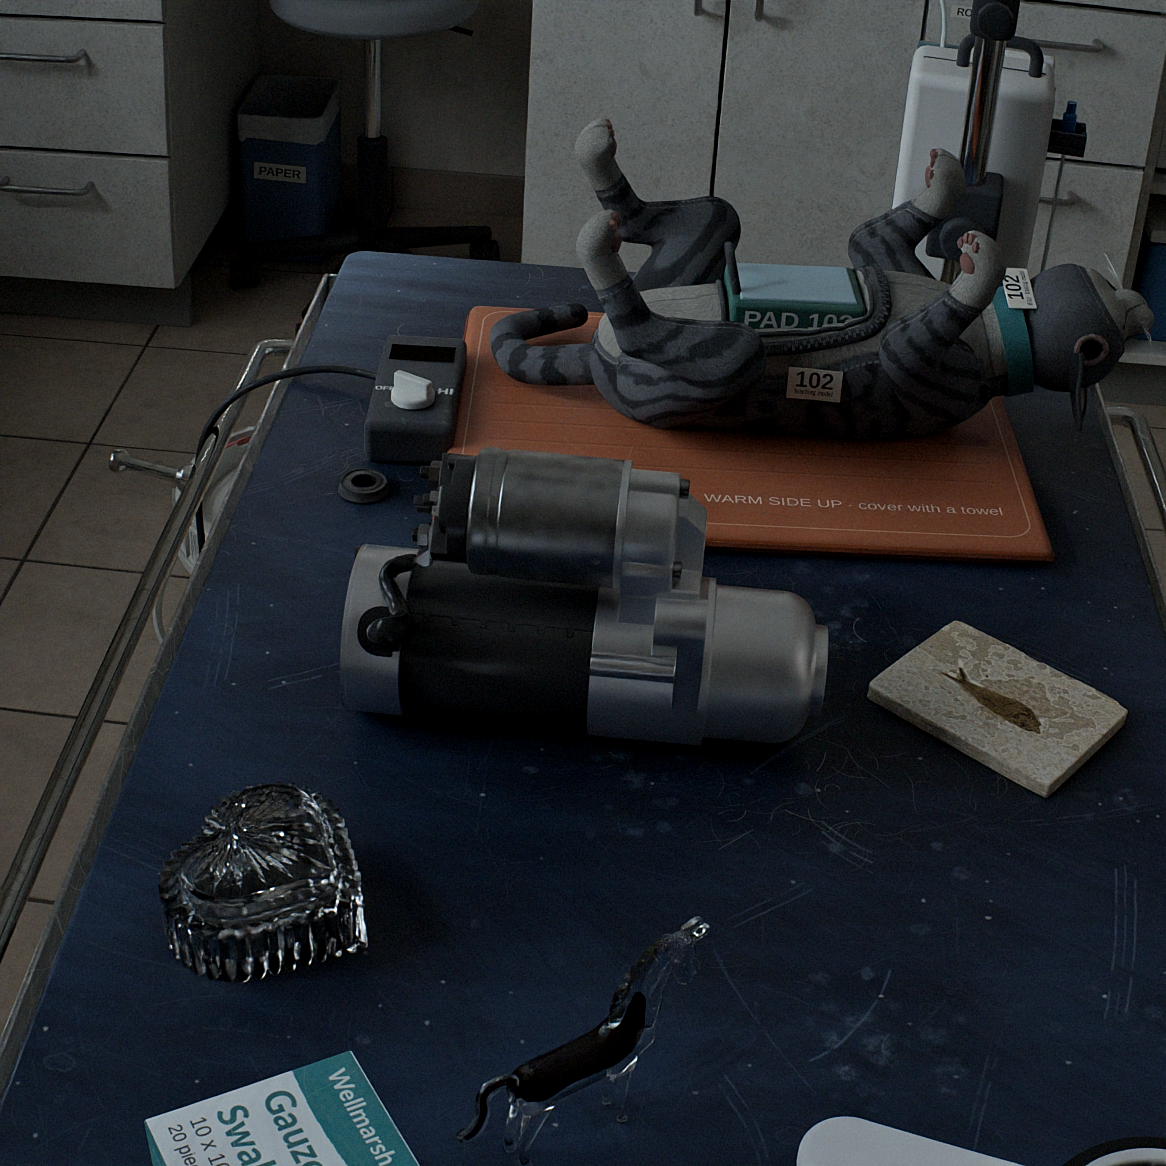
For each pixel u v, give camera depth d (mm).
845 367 1238
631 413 1240
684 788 987
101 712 1063
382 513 1193
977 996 867
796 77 2652
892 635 1122
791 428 1272
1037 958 892
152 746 975
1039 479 1294
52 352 2846
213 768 965
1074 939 904
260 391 2795
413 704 988
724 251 1323
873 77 2649
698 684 961
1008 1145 787
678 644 948
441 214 3401
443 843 933
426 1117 778
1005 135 1613
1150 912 924
